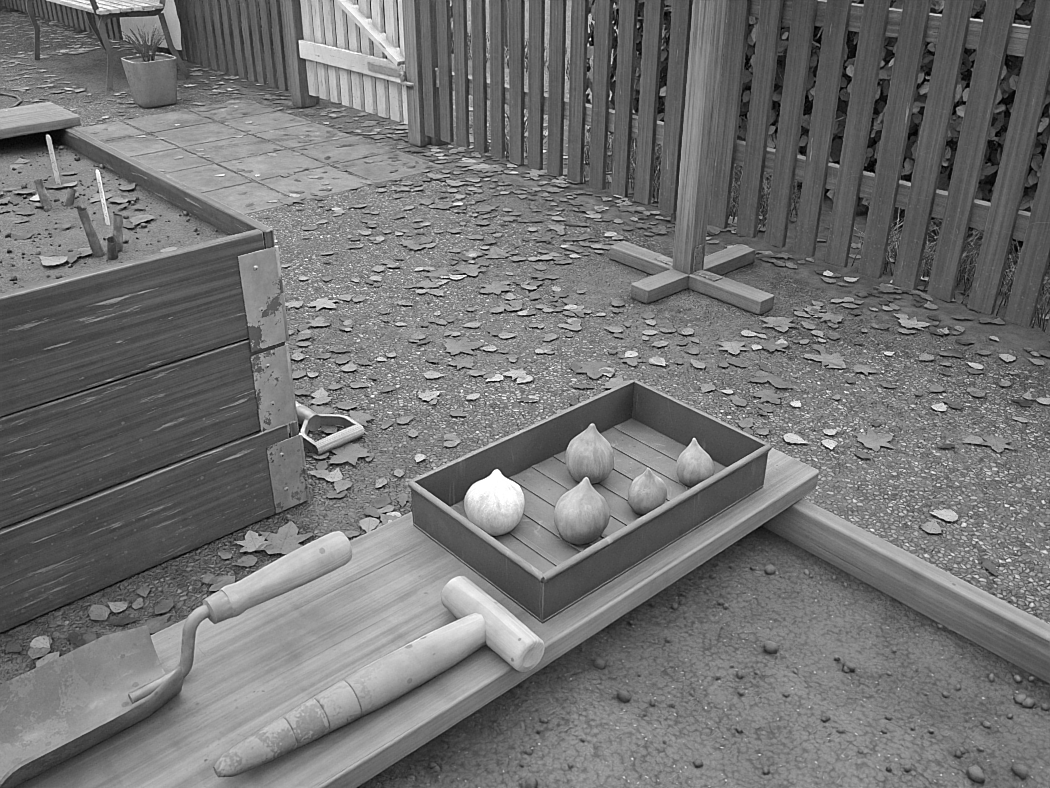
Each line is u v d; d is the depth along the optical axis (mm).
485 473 959
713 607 930
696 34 2673
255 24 5229
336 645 780
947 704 824
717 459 1010
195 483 1809
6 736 683
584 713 803
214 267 1679
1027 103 2432
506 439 962
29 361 1523
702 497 903
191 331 1694
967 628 883
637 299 2913
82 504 1670
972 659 867
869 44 2698
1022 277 2583
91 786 658
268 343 1806
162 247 1782
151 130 4721
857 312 2842
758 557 998
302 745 680
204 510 1844
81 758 678
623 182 3572
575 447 955
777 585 961
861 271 2948
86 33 7390
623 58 3383
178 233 1851
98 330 1580
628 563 858
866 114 2772
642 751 768
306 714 680
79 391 1597
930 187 2698
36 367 1534
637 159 3485
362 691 701
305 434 2208
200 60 5890
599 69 3483
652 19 3235
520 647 740
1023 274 2579
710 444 1011
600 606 822
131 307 1604
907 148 3282
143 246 1783
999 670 854
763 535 1026
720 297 2911
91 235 1712
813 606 935
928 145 2664
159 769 671
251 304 1752
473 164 4181
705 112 2748
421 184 3927
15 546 1615
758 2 2941
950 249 2712
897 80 2670
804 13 2816
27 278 1647
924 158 2684
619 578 854
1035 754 774
